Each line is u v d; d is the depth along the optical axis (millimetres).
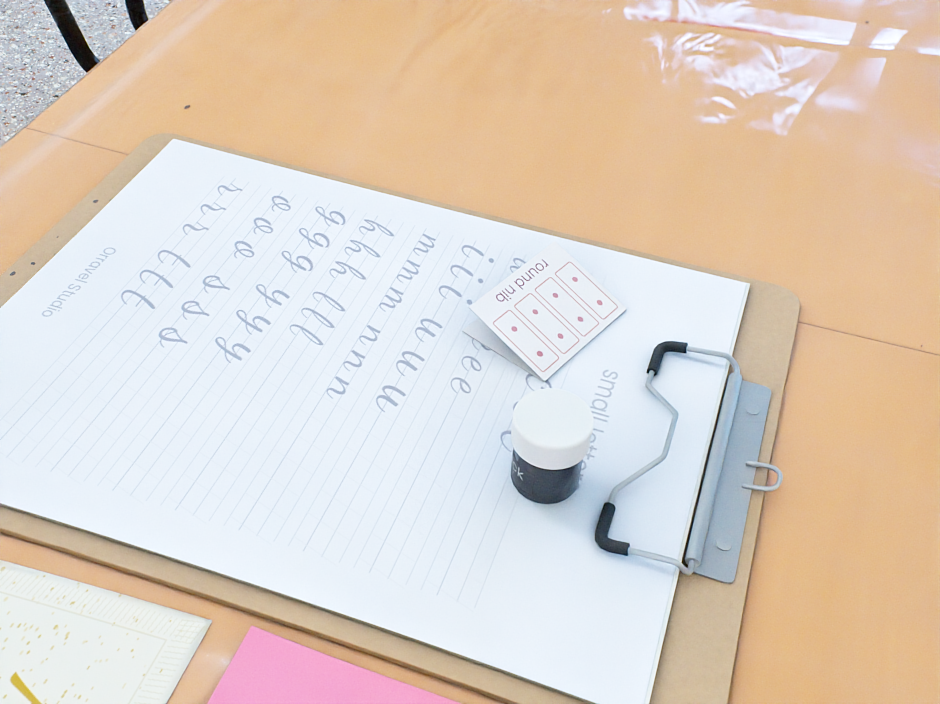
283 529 391
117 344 455
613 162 575
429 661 359
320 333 465
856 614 384
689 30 679
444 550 387
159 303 474
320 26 665
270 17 669
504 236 518
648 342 469
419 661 359
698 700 354
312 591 373
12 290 479
